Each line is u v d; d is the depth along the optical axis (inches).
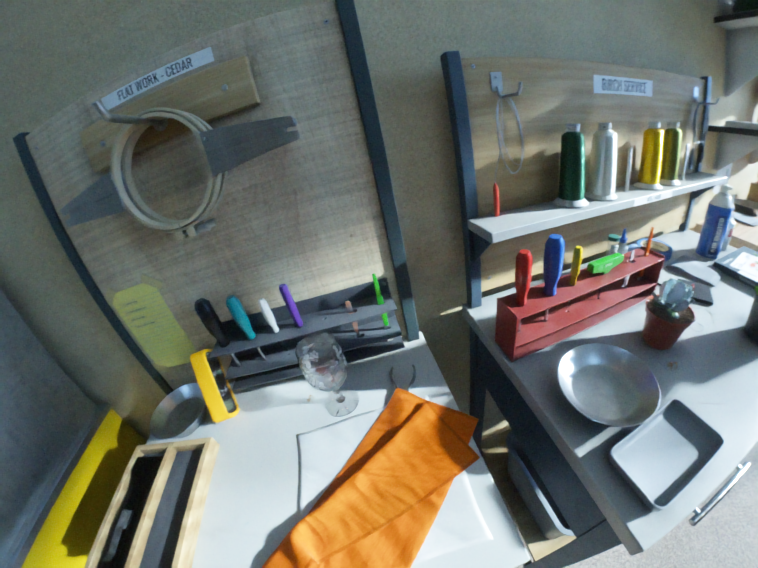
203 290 17.20
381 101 15.55
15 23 6.71
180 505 11.66
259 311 18.81
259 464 14.58
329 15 11.46
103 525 9.43
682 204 22.86
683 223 24.47
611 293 17.31
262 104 13.05
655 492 7.28
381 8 12.77
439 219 20.00
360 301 19.63
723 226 16.81
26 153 9.72
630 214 21.67
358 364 21.36
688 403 9.83
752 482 18.93
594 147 16.12
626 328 15.77
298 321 18.04
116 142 9.96
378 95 15.35
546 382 14.32
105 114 7.42
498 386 20.07
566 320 16.34
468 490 11.48
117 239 14.18
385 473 13.09
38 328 16.35
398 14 13.09
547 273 14.82
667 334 12.45
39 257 14.04
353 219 17.21
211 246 16.02
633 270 15.50
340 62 12.82
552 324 16.39
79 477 14.55
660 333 12.81
